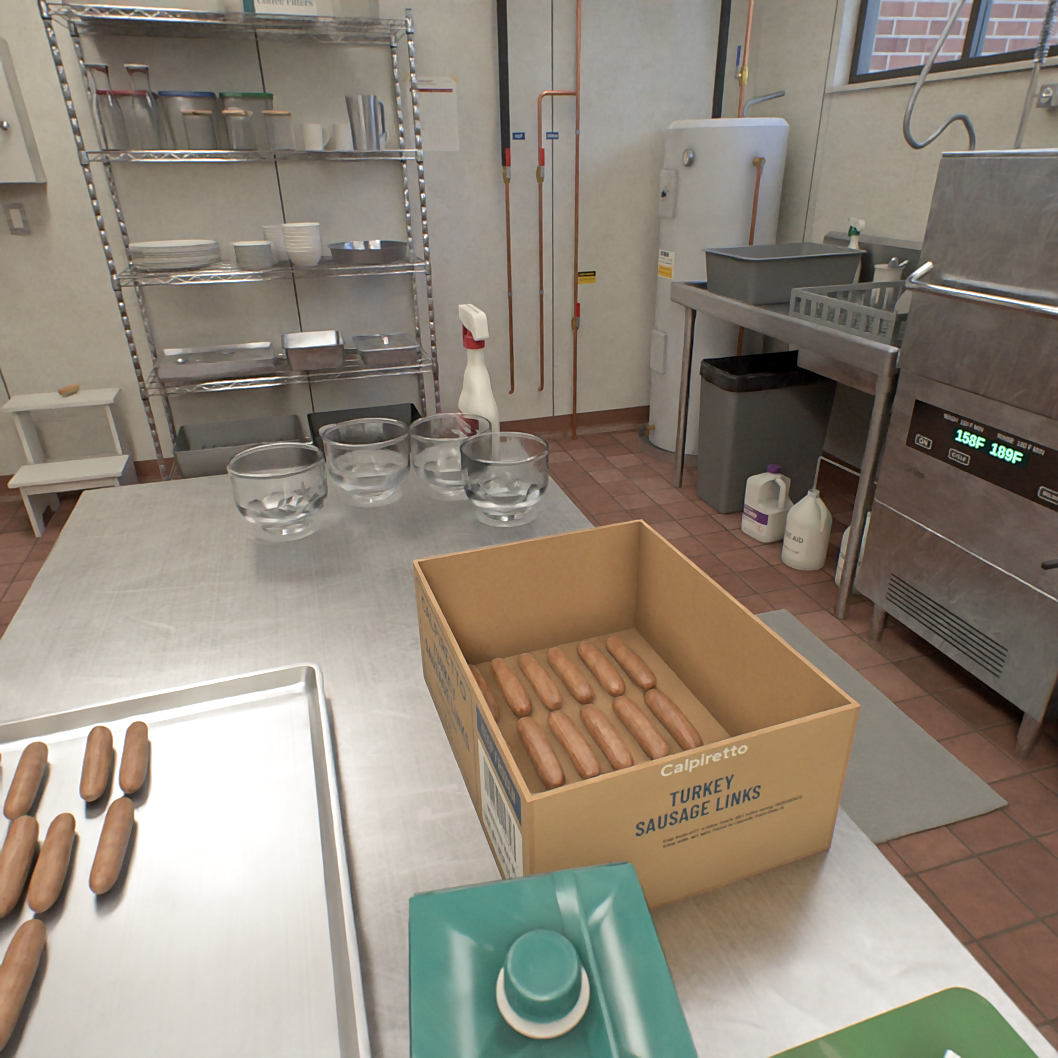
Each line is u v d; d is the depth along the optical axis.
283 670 0.781
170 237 3.230
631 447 4.013
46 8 2.485
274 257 3.062
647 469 3.728
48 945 0.538
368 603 0.939
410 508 1.190
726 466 3.153
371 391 3.749
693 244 3.386
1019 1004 1.396
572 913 0.293
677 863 0.542
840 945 0.530
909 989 0.503
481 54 3.291
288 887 0.575
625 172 3.676
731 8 3.515
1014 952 1.484
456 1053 0.250
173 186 3.159
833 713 0.534
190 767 0.689
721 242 3.342
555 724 0.706
